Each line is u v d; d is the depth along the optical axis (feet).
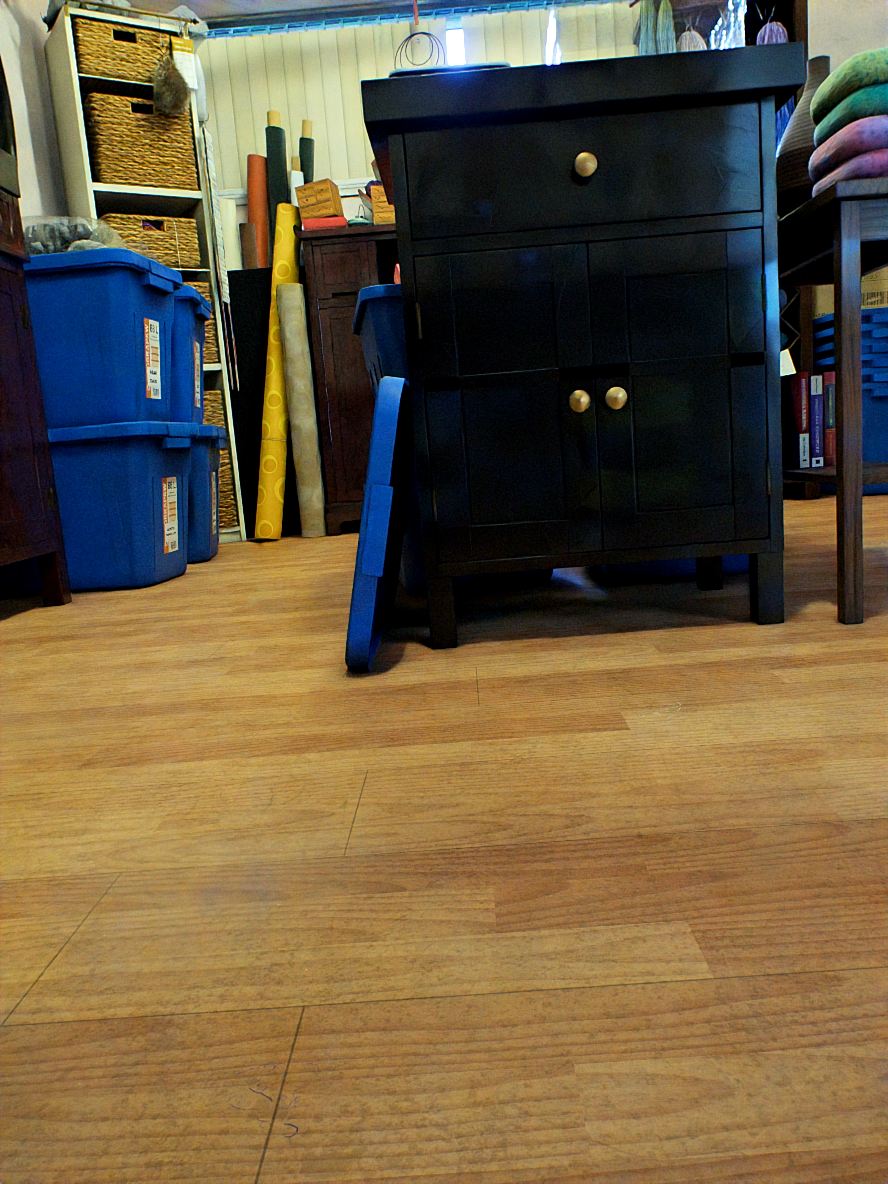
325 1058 1.560
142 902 2.174
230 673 4.457
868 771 2.614
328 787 2.827
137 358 7.687
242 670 4.500
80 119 10.273
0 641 5.852
